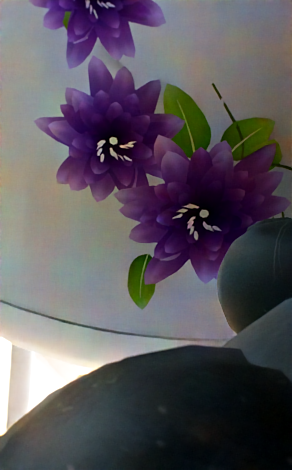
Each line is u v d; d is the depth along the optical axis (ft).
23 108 0.783
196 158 0.777
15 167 0.814
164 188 0.792
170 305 0.856
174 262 0.830
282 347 0.186
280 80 0.750
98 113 0.764
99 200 0.805
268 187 0.801
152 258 0.828
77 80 0.755
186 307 0.857
